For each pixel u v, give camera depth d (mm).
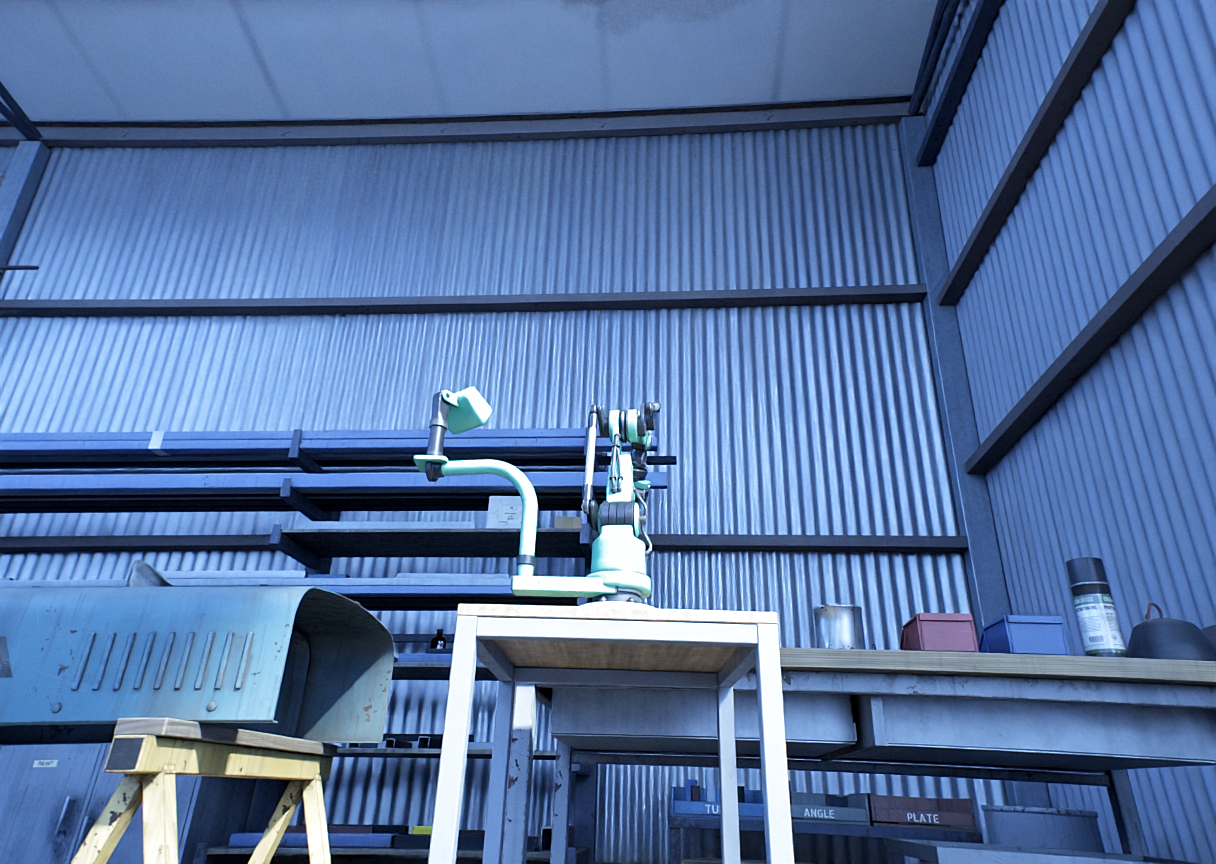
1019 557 3929
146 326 5251
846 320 4875
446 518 4539
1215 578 2570
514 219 5398
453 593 3694
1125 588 3033
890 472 4450
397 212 5498
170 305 5176
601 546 1290
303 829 3551
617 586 1251
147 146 5893
